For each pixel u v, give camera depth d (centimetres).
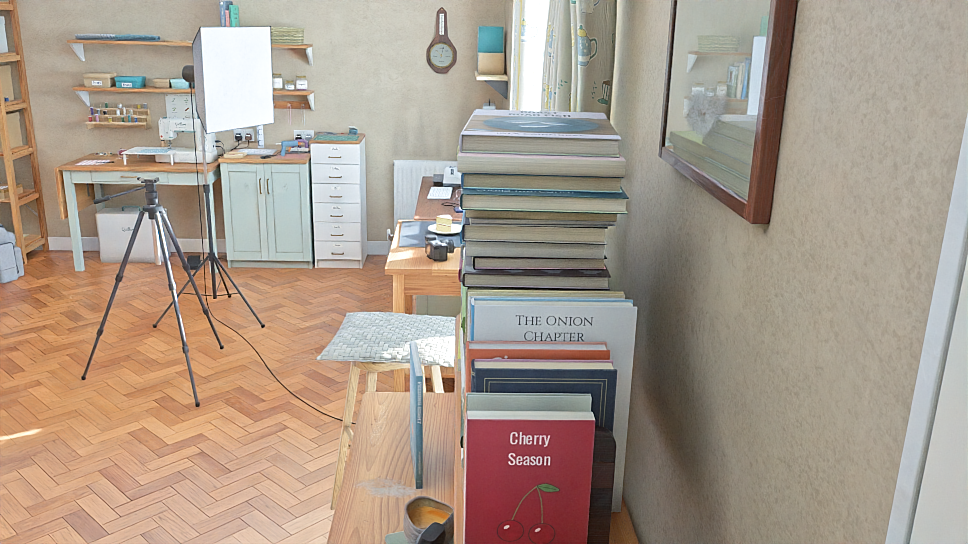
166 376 427.9
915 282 62.3
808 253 81.2
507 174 109.7
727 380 104.6
